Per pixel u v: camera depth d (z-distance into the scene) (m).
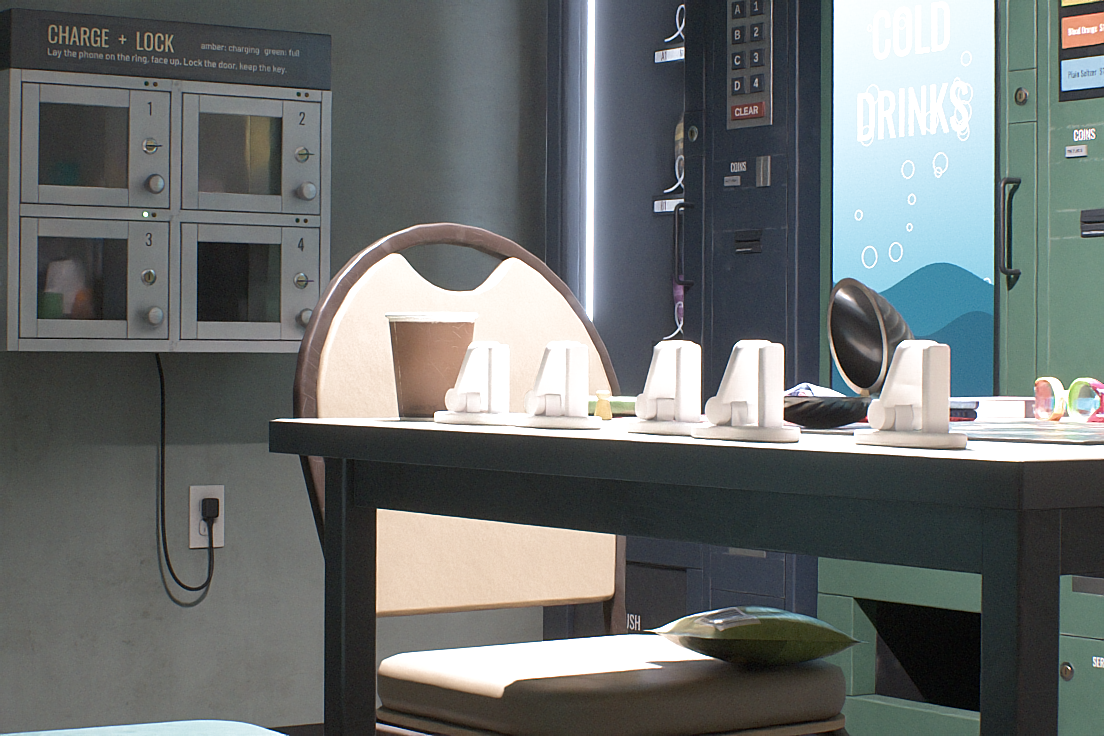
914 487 1.417
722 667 2.324
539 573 2.580
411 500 1.976
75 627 4.254
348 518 2.052
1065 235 3.587
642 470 1.639
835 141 4.014
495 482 1.872
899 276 3.884
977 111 3.737
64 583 4.242
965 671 4.130
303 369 2.462
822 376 4.046
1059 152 3.597
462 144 4.706
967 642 4.132
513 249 2.654
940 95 3.805
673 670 2.300
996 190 3.703
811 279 4.123
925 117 3.834
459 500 1.915
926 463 1.408
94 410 4.273
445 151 4.684
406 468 1.983
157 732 1.896
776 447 1.527
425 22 4.656
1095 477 1.376
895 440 1.513
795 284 4.106
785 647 2.285
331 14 4.539
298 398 2.456
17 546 4.192
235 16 4.425
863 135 3.956
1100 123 3.529
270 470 4.473
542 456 1.739
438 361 2.042
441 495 1.938
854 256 3.975
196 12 4.380
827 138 4.037
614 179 4.775
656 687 2.203
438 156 4.675
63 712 4.242
